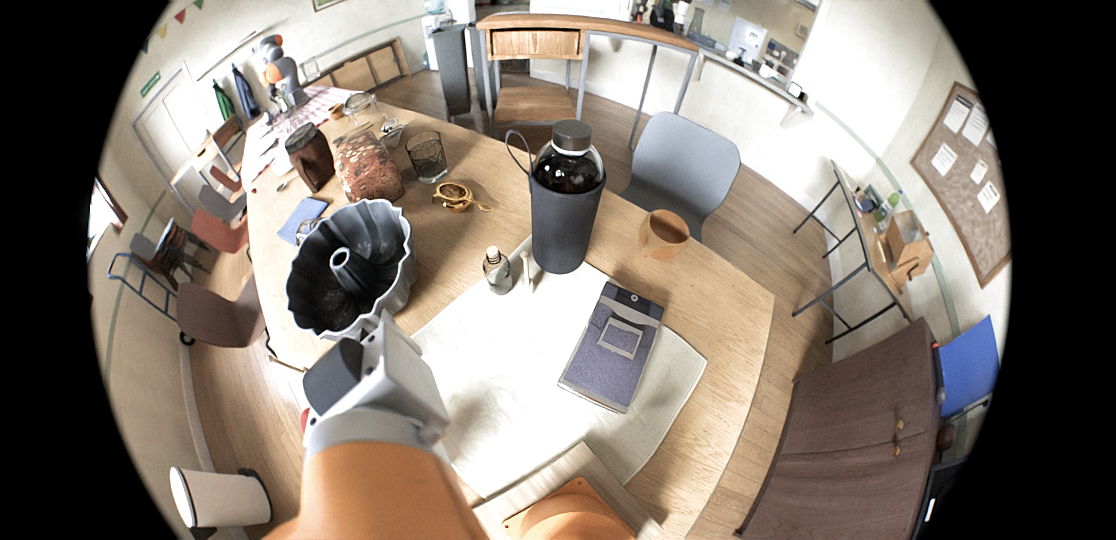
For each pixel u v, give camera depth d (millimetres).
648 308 381
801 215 1698
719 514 632
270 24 854
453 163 593
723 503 661
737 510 624
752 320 397
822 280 1315
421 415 119
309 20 1272
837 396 557
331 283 392
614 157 1821
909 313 398
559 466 269
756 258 1384
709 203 835
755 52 2725
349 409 94
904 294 457
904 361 265
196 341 723
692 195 860
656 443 293
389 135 633
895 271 472
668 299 418
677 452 285
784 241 1491
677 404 323
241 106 1185
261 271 402
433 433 94
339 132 744
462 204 490
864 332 779
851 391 489
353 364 112
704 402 323
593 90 2492
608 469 267
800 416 718
